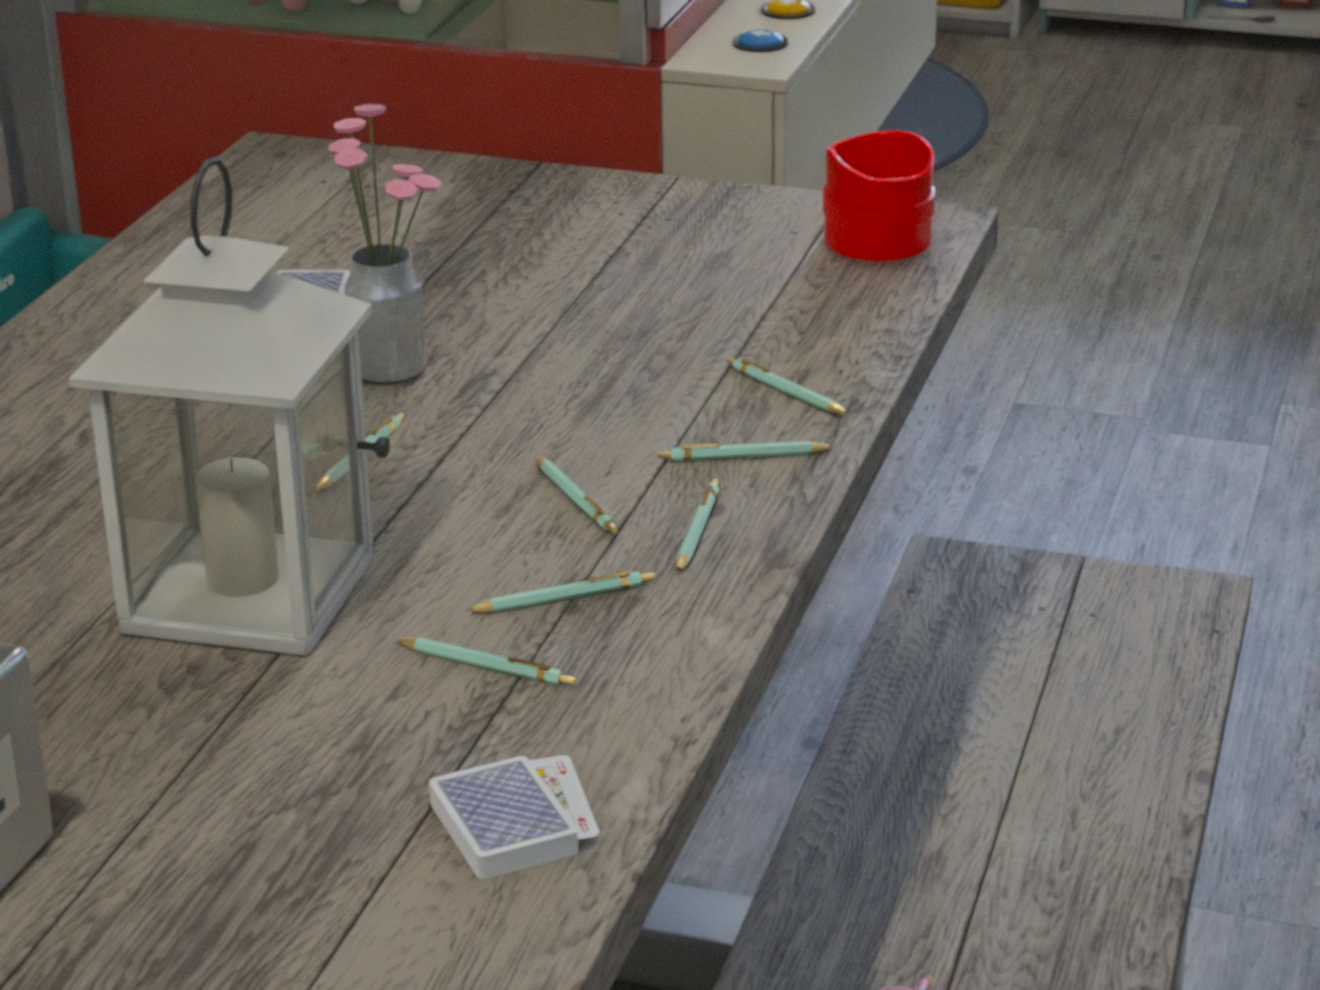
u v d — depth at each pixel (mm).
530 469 2023
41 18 3003
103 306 2300
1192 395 3829
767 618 1824
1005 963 1962
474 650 1793
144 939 1519
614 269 2358
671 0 2681
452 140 2785
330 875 1571
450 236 2429
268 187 2540
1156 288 4164
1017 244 4326
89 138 2919
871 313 2268
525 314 2275
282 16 2838
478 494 1989
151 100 2873
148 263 2381
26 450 2060
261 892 1557
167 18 2837
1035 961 1964
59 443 2070
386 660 1783
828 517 1950
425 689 1750
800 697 3133
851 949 1980
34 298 2785
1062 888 2042
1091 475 3616
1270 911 2761
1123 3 5161
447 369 2181
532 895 1551
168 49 2838
